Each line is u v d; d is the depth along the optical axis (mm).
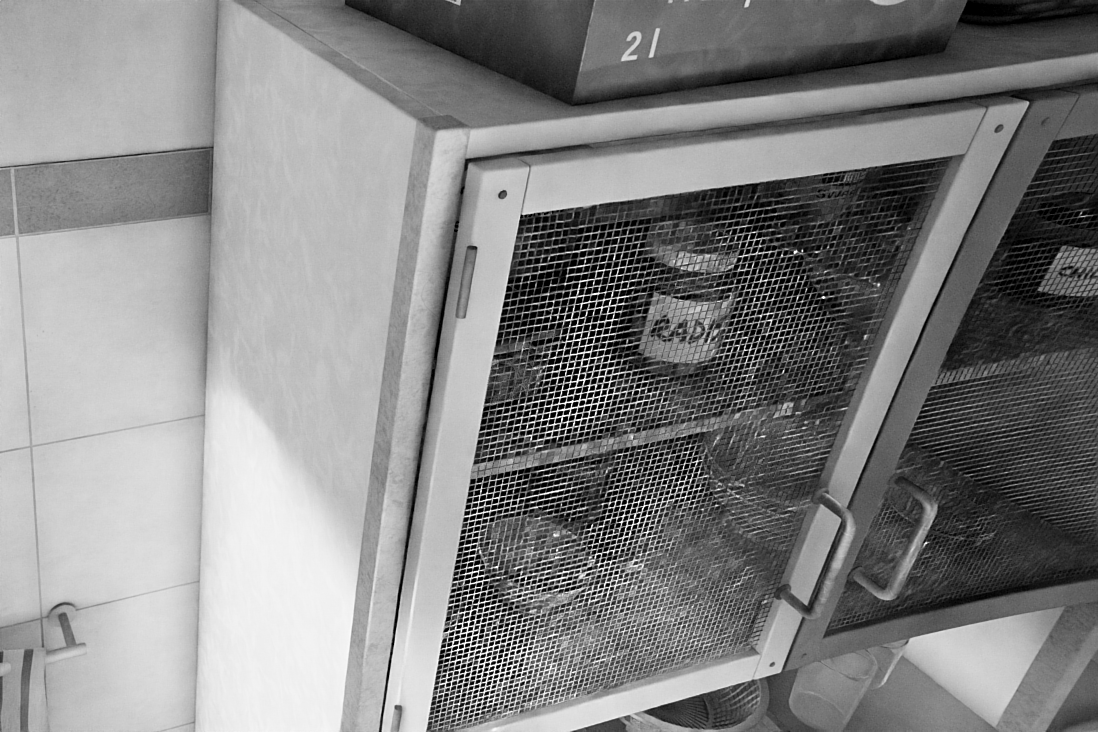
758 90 738
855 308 1027
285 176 886
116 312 1108
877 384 889
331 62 783
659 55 711
